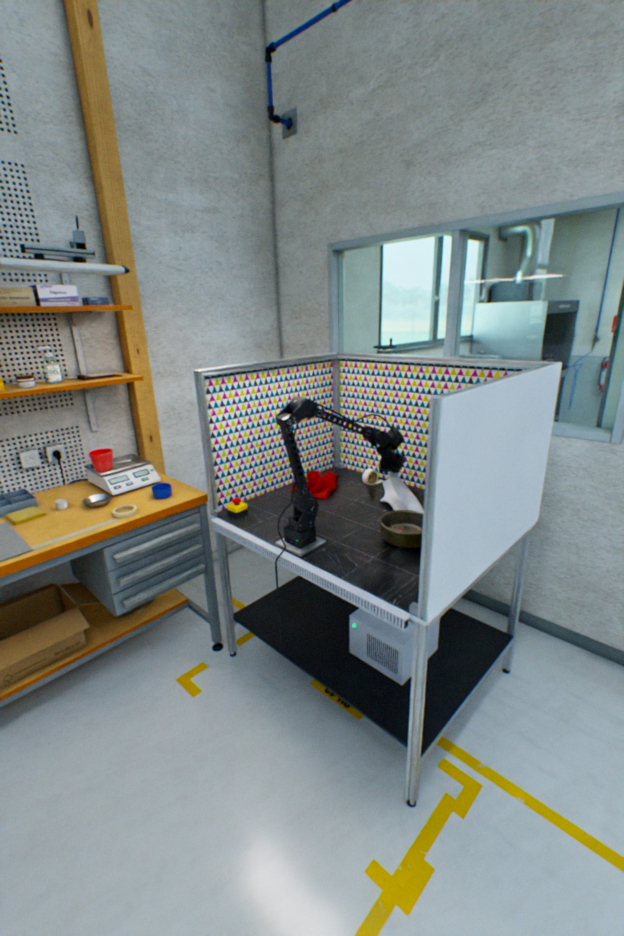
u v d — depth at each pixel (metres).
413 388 2.175
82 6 1.955
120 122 2.235
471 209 2.139
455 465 1.220
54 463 2.337
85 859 1.480
